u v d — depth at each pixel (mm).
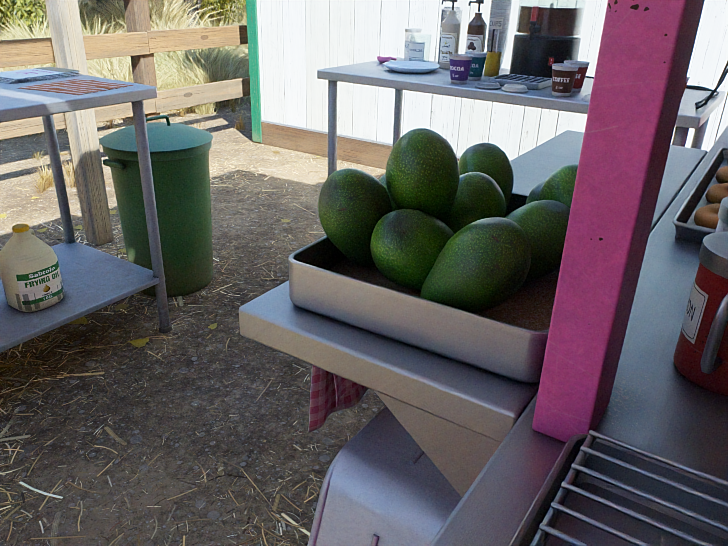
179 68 6017
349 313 515
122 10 11175
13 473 1621
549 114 3553
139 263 2459
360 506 731
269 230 3209
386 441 787
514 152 3744
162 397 1927
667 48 291
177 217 2377
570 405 385
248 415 1861
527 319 508
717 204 760
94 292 2067
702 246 445
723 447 398
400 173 522
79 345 2179
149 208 2071
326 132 4453
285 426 1821
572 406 385
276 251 2968
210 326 2316
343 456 765
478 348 460
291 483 1617
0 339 1790
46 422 1806
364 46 4058
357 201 526
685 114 1767
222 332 2286
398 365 472
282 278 2706
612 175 325
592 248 344
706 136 3159
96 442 1736
